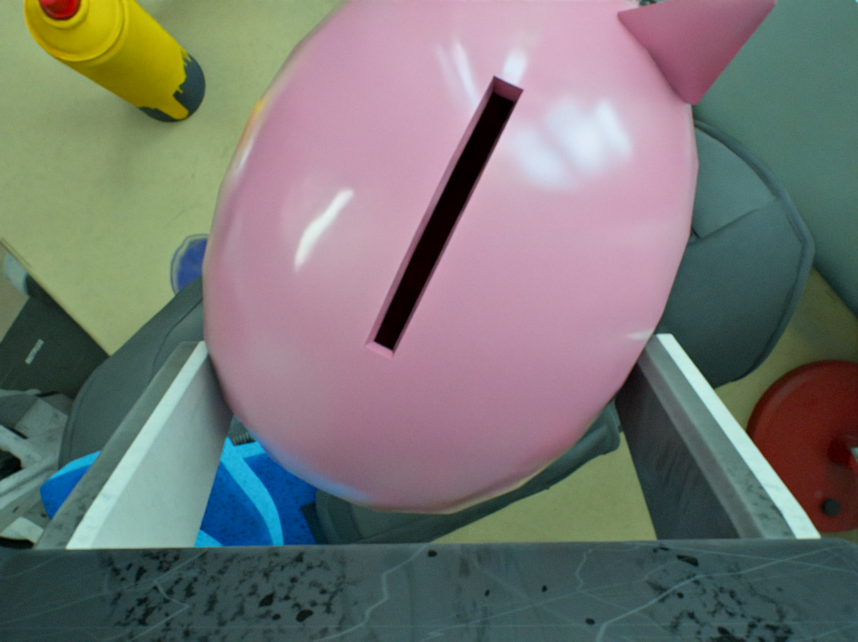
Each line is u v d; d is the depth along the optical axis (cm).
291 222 9.6
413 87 9.5
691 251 28.6
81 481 8.7
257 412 10.7
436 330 9.3
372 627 5.7
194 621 5.7
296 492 26.2
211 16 53.5
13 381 112.6
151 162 54.3
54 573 6.2
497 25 9.8
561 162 9.4
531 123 9.3
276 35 53.8
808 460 56.7
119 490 8.6
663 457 10.6
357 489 10.9
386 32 9.9
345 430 9.9
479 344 9.4
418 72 9.6
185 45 53.6
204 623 5.7
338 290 9.4
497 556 6.3
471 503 11.7
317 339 9.6
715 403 10.2
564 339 9.7
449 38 9.7
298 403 10.0
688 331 28.9
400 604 5.8
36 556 6.3
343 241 9.3
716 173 29.9
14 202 54.1
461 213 9.3
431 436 9.9
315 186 9.5
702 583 6.0
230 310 10.5
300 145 9.9
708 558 6.2
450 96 9.4
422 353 9.3
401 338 9.3
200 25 53.5
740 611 5.7
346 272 9.3
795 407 56.5
